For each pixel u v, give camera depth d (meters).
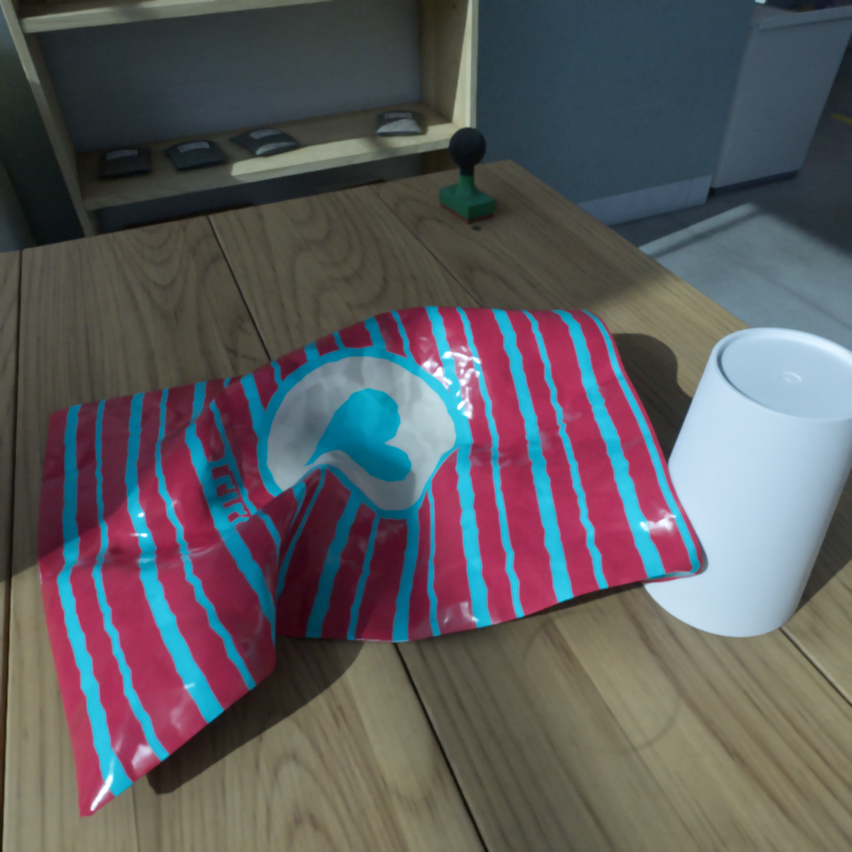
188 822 0.258
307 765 0.272
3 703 0.295
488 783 0.266
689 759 0.271
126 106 1.796
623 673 0.298
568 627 0.316
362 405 0.405
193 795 0.265
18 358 0.491
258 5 1.489
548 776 0.267
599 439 0.350
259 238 0.617
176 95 1.825
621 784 0.264
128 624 0.287
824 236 2.575
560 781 0.266
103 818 0.259
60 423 0.425
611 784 0.264
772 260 2.448
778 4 2.852
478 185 0.694
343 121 1.956
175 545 0.348
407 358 0.414
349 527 0.345
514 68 2.158
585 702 0.289
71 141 1.765
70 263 0.590
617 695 0.291
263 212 0.658
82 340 0.501
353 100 2.009
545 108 2.280
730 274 2.381
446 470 0.365
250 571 0.288
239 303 0.535
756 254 2.484
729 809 0.257
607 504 0.314
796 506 0.263
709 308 0.514
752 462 0.258
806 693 0.290
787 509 0.264
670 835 0.251
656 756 0.272
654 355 0.472
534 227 0.621
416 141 1.822
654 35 2.277
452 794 0.263
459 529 0.332
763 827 0.252
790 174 2.979
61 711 0.291
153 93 1.802
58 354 0.488
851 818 0.254
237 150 1.802
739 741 0.276
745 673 0.297
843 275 2.359
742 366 0.269
